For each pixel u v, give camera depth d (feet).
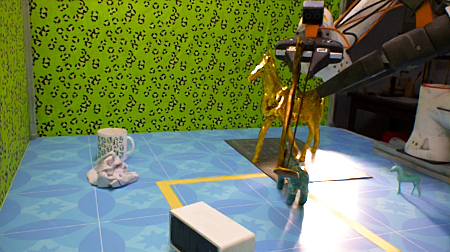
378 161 4.097
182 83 4.875
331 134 5.230
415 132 3.856
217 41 4.912
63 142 4.263
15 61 3.471
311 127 3.852
